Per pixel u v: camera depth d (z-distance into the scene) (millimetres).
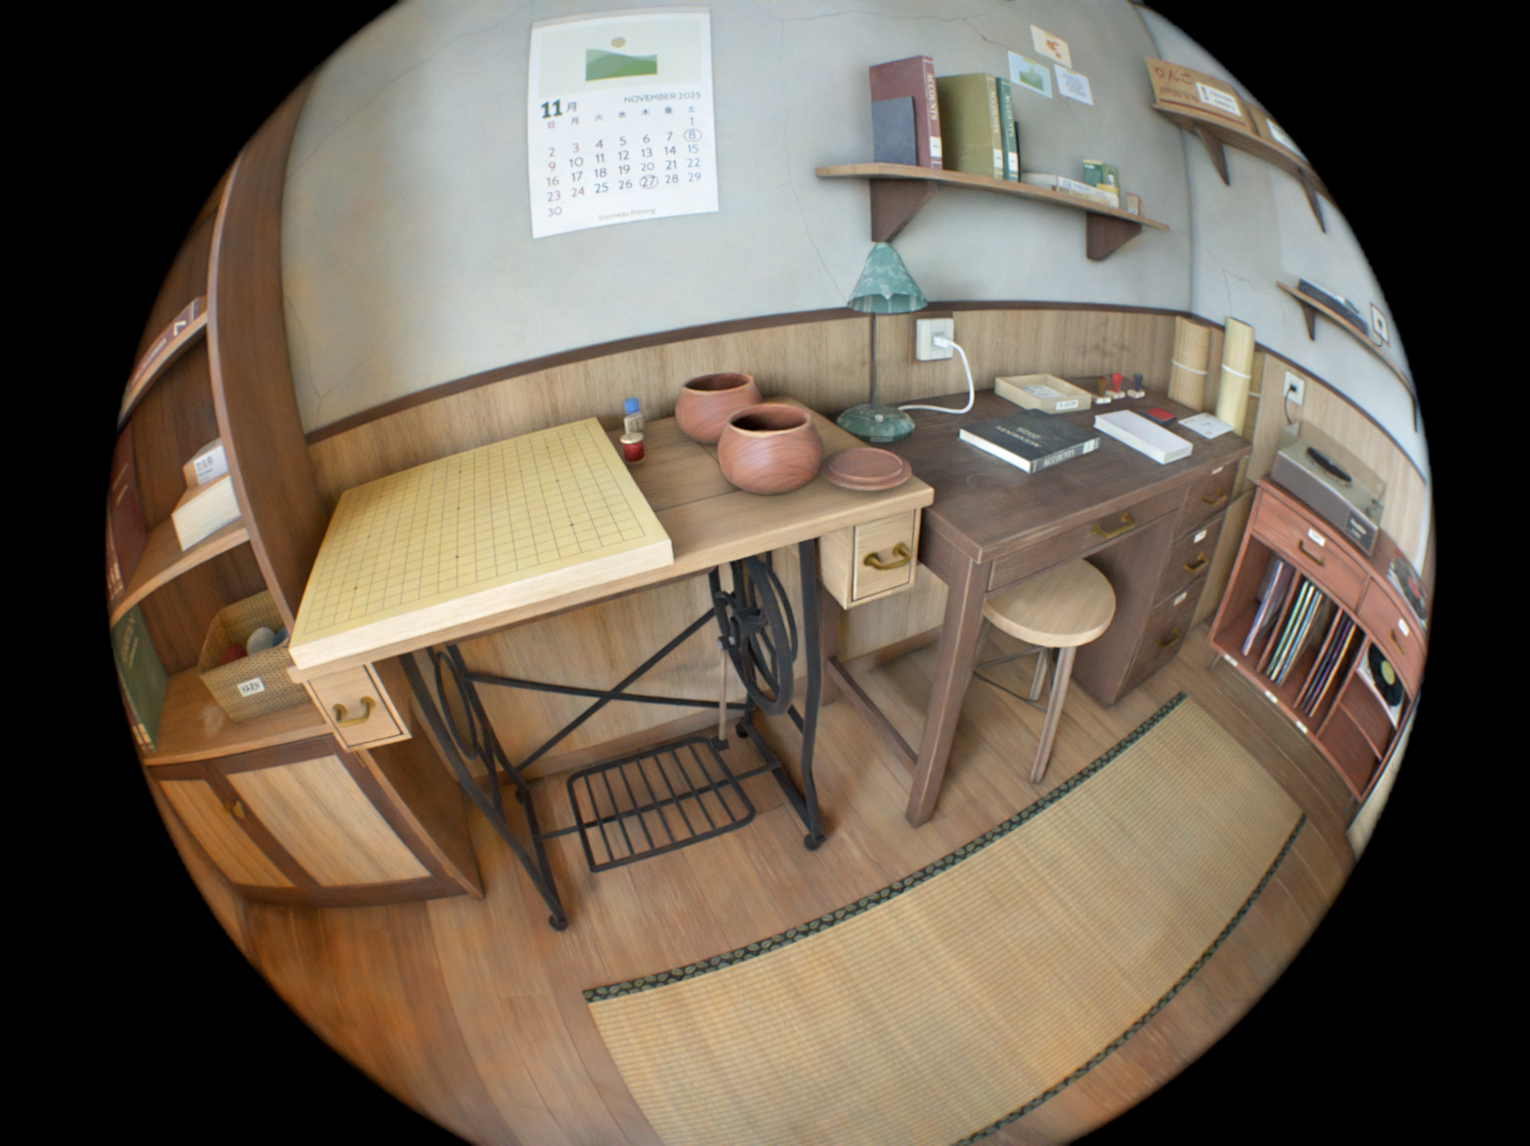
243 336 477
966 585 834
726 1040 771
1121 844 1029
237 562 751
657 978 885
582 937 955
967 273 1142
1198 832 989
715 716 1434
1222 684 1368
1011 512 833
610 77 689
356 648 526
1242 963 603
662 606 1224
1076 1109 462
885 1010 810
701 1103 640
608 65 673
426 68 526
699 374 1027
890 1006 816
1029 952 864
